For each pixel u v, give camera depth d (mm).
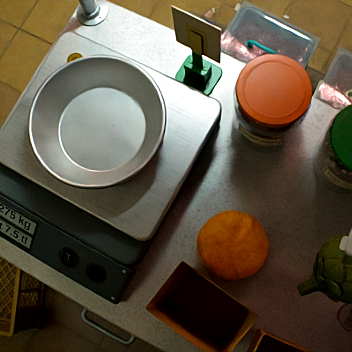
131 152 896
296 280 935
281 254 945
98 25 1048
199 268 952
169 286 871
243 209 964
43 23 1981
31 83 936
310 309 924
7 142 920
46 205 916
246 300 936
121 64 874
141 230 876
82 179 855
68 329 1776
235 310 933
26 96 932
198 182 979
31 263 975
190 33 855
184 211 971
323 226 948
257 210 962
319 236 945
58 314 1787
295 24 1905
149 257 962
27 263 976
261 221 958
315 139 976
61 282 965
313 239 945
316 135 977
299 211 956
